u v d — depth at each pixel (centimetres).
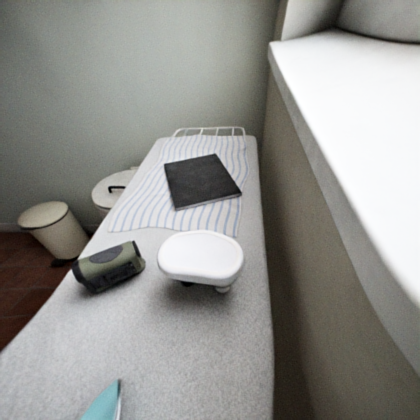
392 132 20.7
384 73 32.3
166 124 109.9
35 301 137.6
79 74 100.1
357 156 18.4
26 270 155.2
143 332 32.9
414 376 15.1
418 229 12.4
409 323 10.3
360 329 19.0
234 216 49.8
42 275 150.9
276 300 59.1
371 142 19.9
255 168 64.2
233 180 58.1
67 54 96.7
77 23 90.7
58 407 28.5
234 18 82.5
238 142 77.4
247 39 85.2
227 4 81.1
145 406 27.0
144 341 31.9
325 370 26.4
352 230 14.3
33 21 93.9
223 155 70.9
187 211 52.0
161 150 77.0
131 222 50.8
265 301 35.0
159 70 94.5
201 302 35.6
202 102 101.2
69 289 39.1
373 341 17.6
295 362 39.0
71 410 28.1
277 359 56.0
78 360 31.1
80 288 39.1
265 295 35.7
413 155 17.6
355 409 21.6
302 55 50.6
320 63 43.2
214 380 28.0
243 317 33.4
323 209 27.3
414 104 23.9
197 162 66.6
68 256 154.1
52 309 36.8
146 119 109.3
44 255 163.8
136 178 64.8
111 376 29.3
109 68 96.7
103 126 114.2
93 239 47.7
